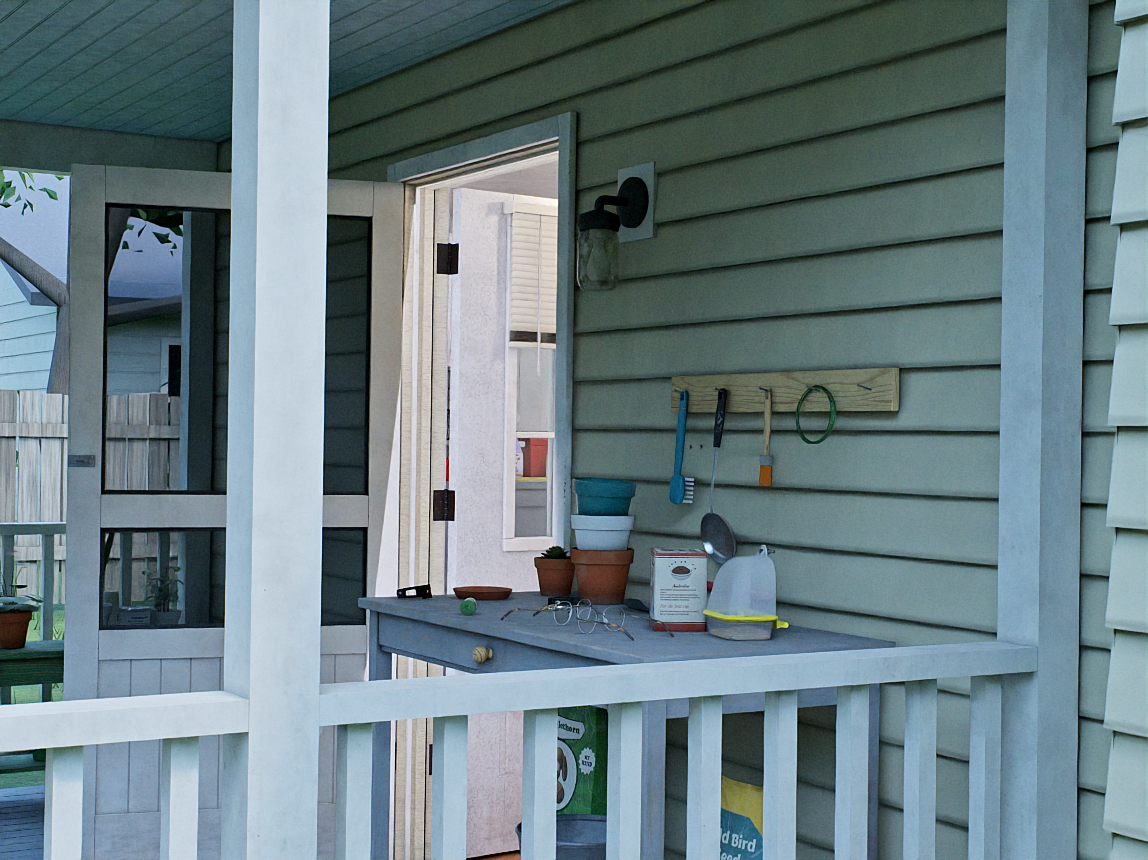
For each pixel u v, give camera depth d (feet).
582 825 11.970
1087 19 9.353
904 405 10.583
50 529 20.003
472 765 16.872
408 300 16.644
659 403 12.855
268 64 6.982
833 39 11.222
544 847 7.764
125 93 18.090
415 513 16.694
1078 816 9.387
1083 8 9.337
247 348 7.032
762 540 11.738
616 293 13.400
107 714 6.667
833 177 11.175
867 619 10.880
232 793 7.101
